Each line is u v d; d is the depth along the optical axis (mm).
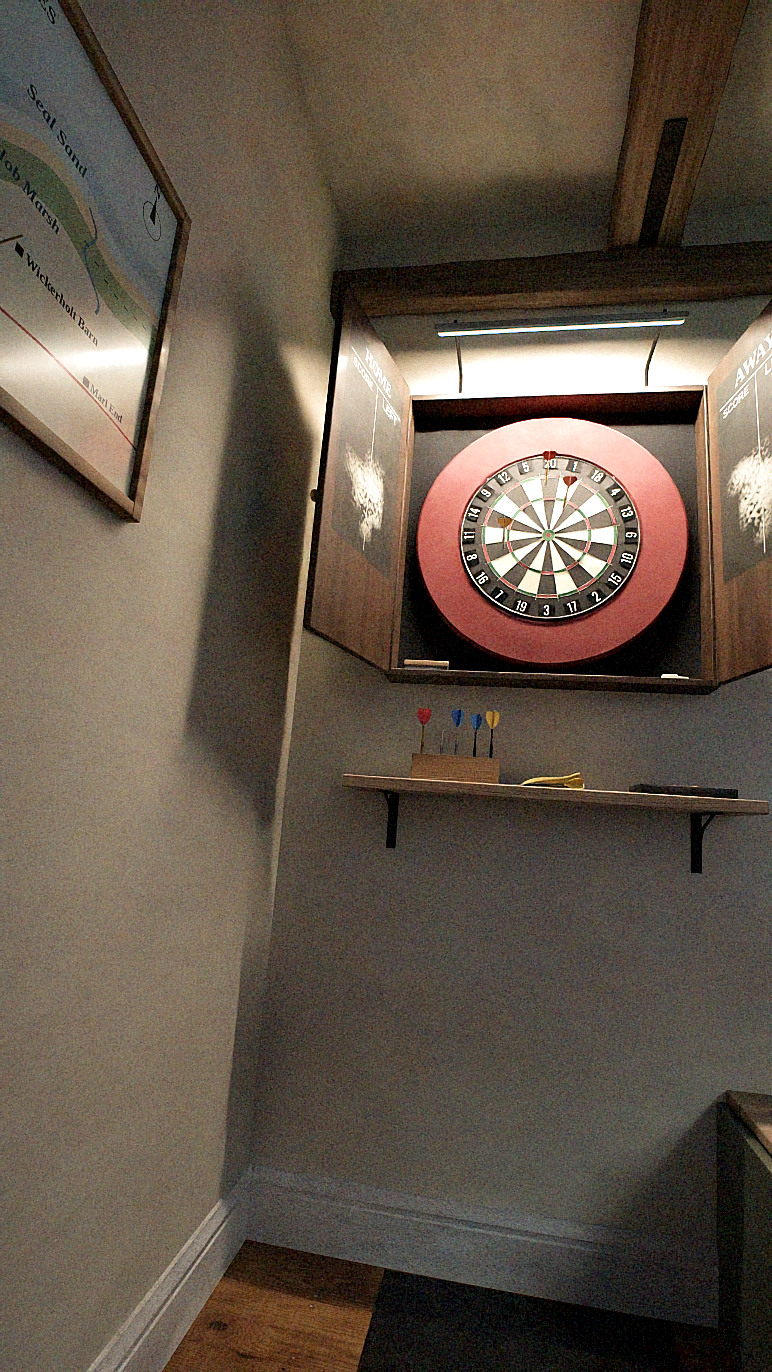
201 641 1218
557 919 1538
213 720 1281
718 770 1545
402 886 1615
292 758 1731
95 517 894
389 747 1692
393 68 1565
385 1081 1528
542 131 1687
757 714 1555
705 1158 1386
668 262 1770
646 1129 1417
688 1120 1406
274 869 1657
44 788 815
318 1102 1544
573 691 1641
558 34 1466
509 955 1540
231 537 1329
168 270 1028
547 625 1635
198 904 1245
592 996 1491
